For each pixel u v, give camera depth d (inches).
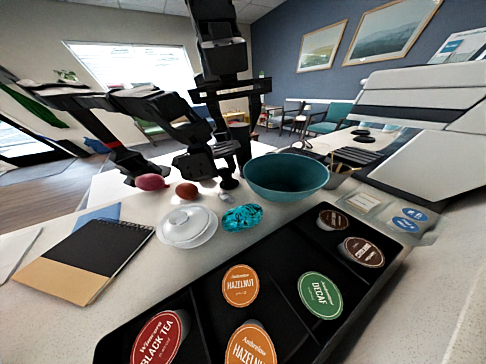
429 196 10.17
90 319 6.75
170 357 4.70
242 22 96.58
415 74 7.79
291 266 8.01
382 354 4.31
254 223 9.26
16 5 58.59
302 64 86.59
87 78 82.20
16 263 9.25
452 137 7.88
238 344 4.84
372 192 12.87
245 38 105.27
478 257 5.32
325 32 69.15
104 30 73.22
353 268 7.71
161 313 5.65
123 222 11.63
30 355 5.91
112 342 5.65
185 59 99.06
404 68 8.05
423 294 5.31
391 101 9.16
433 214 10.44
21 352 6.00
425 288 5.49
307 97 96.67
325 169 9.99
